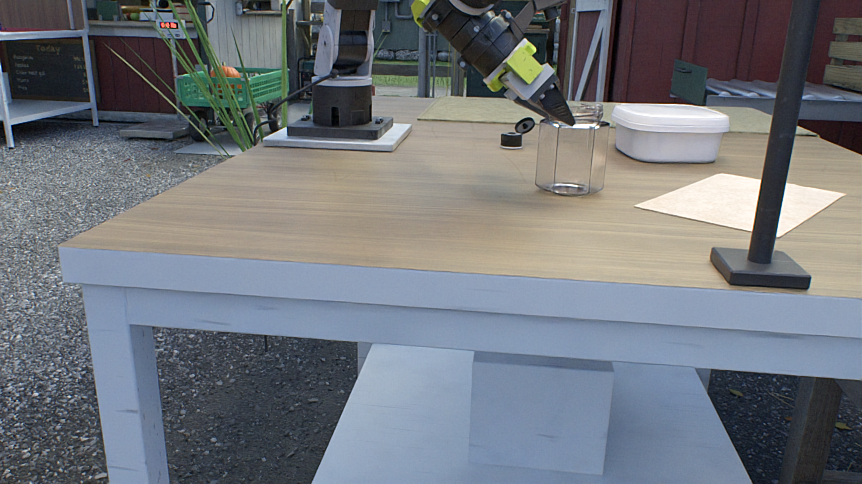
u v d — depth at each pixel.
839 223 0.713
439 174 0.885
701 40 3.108
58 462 1.691
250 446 1.776
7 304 2.563
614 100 3.414
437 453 1.383
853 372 0.550
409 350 1.801
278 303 0.592
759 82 2.680
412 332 0.585
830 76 2.610
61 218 3.611
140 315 0.612
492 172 0.903
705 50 3.119
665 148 0.975
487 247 0.613
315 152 1.002
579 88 4.636
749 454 1.794
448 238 0.635
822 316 0.529
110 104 6.489
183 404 1.956
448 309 0.565
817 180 0.904
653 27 3.117
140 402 0.646
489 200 0.768
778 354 0.553
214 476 1.660
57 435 1.802
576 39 5.292
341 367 2.180
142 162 4.948
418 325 0.582
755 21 3.041
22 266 2.932
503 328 0.574
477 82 8.182
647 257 0.598
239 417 1.901
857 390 1.223
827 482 1.444
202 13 6.125
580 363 1.290
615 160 0.998
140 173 4.611
